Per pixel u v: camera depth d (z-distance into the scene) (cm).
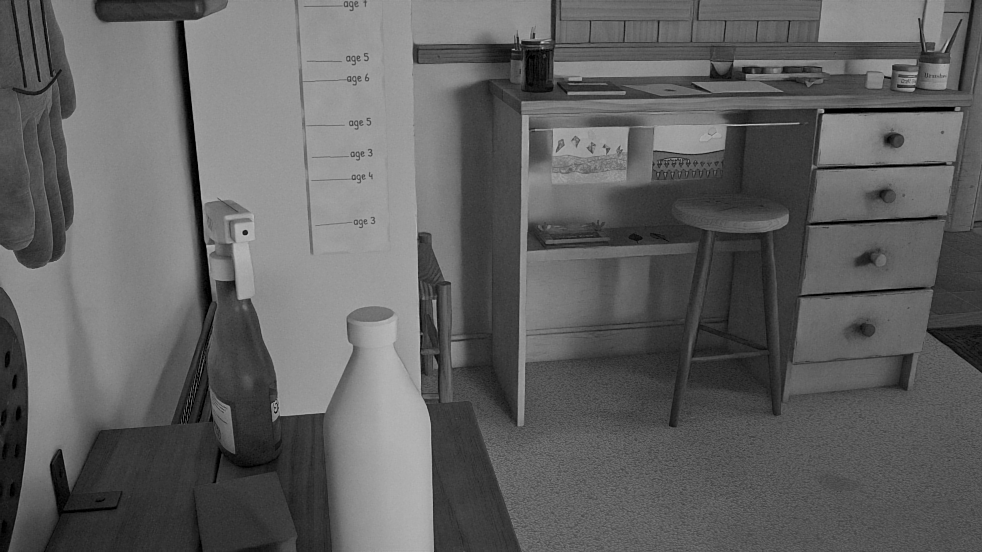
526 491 214.6
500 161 247.7
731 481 218.6
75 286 76.8
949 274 367.6
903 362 266.0
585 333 284.6
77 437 74.8
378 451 54.3
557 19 249.2
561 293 280.3
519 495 213.0
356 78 136.0
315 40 133.1
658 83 245.7
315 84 135.2
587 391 265.4
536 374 276.5
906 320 254.1
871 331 248.9
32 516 62.8
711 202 240.5
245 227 66.8
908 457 228.8
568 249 248.6
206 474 74.2
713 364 283.5
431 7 245.0
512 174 232.0
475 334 278.7
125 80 99.8
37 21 51.6
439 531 66.9
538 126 261.4
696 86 239.6
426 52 243.9
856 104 228.1
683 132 229.7
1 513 45.7
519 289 231.7
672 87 237.1
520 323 234.8
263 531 62.8
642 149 269.4
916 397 261.1
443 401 230.5
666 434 240.9
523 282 231.1
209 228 72.1
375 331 53.8
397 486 55.5
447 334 224.6
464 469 75.2
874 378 266.2
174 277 123.7
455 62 246.2
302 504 70.2
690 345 238.5
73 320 75.7
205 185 137.2
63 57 57.2
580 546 194.0
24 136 50.0
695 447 234.3
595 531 199.2
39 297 67.3
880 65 274.2
